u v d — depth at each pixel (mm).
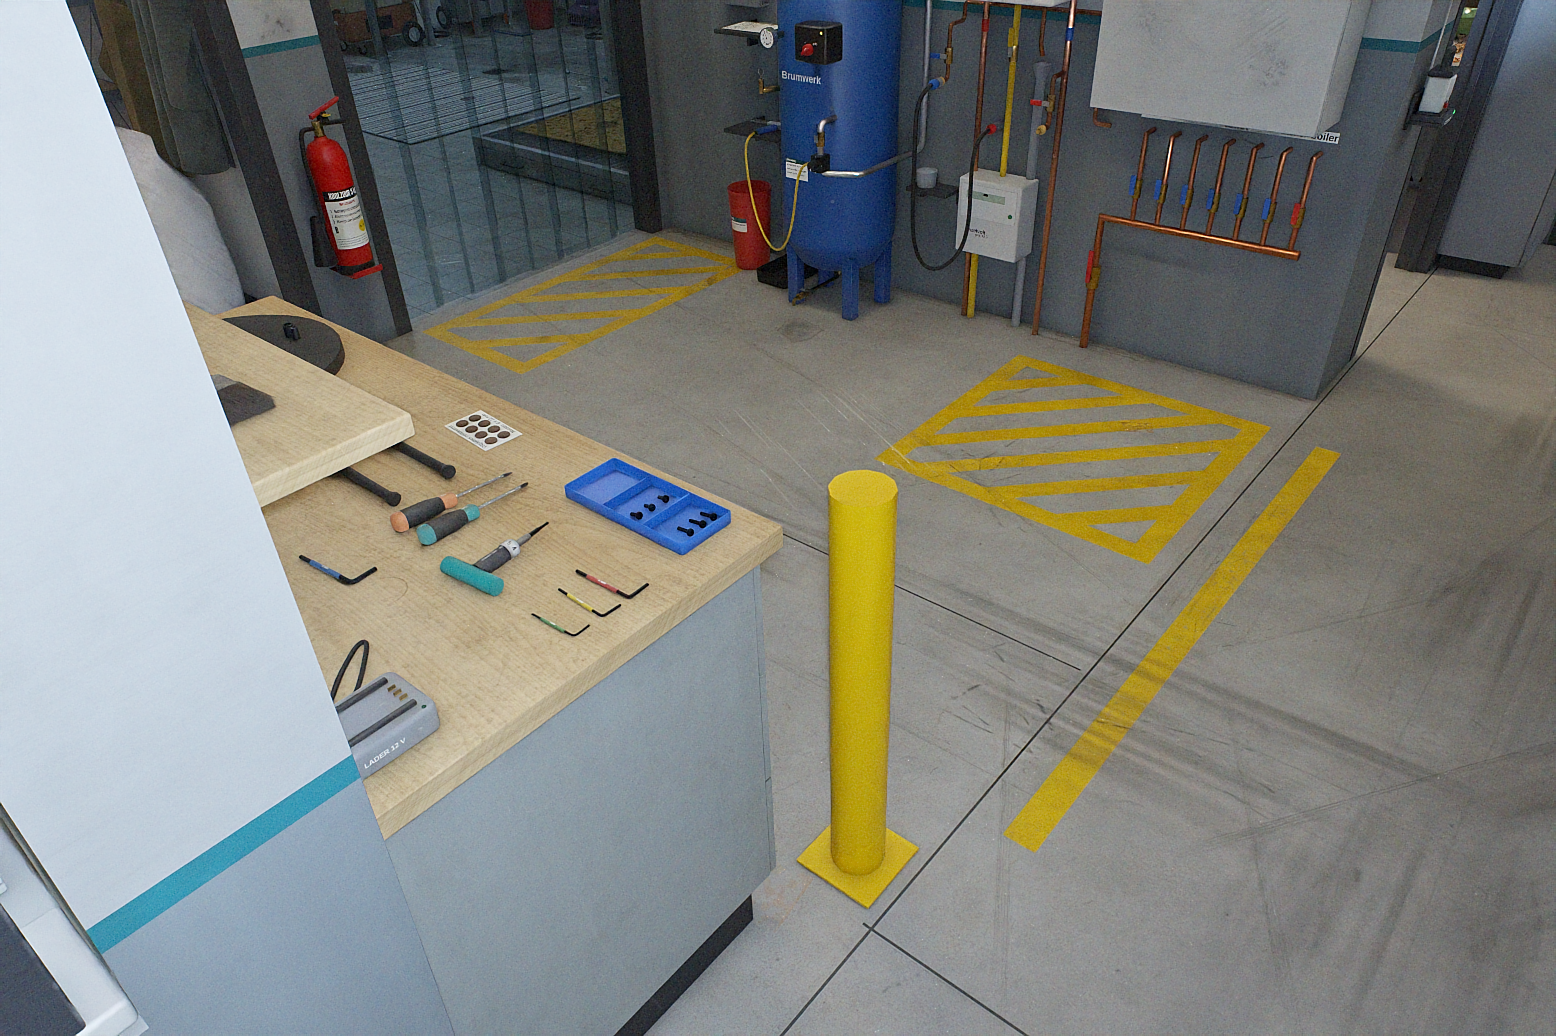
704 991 1964
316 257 3875
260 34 3583
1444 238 4491
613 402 3842
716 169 4972
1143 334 3963
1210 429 3541
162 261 685
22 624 697
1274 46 3065
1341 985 1936
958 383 3869
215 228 4243
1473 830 2202
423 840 1282
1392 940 2006
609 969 1713
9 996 791
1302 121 3105
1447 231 4473
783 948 2029
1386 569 2905
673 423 3701
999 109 3926
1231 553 2986
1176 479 3302
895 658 2679
